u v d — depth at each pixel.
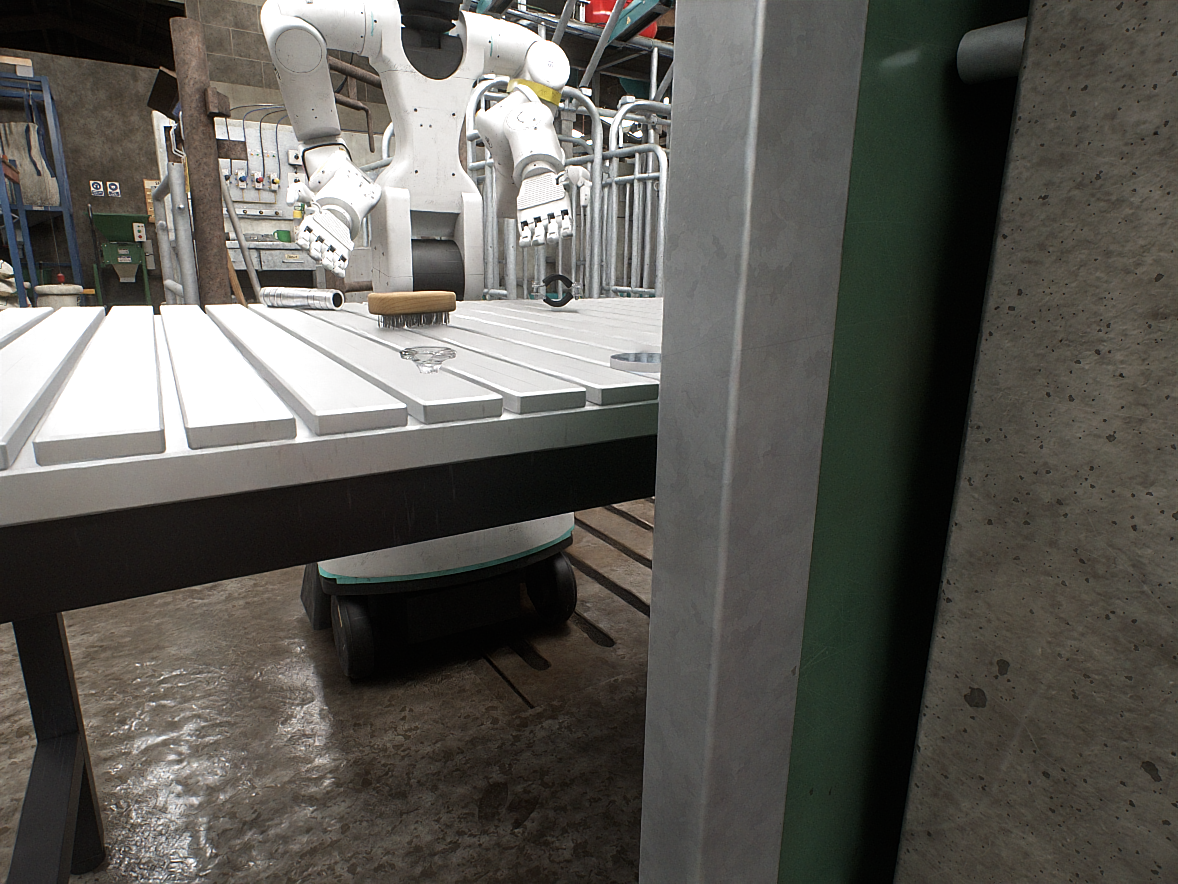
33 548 0.289
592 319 0.841
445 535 0.387
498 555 1.450
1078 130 0.225
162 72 2.486
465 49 1.326
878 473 0.299
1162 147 0.208
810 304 0.240
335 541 0.355
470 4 3.576
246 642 1.564
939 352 0.305
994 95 0.286
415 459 0.357
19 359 0.462
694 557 0.256
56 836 0.767
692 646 0.263
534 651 1.562
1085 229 0.227
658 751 0.291
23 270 7.680
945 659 0.287
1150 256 0.214
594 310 0.991
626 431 0.424
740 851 0.290
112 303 8.853
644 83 5.751
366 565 1.351
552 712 1.344
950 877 0.298
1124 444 0.225
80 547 0.298
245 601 1.747
